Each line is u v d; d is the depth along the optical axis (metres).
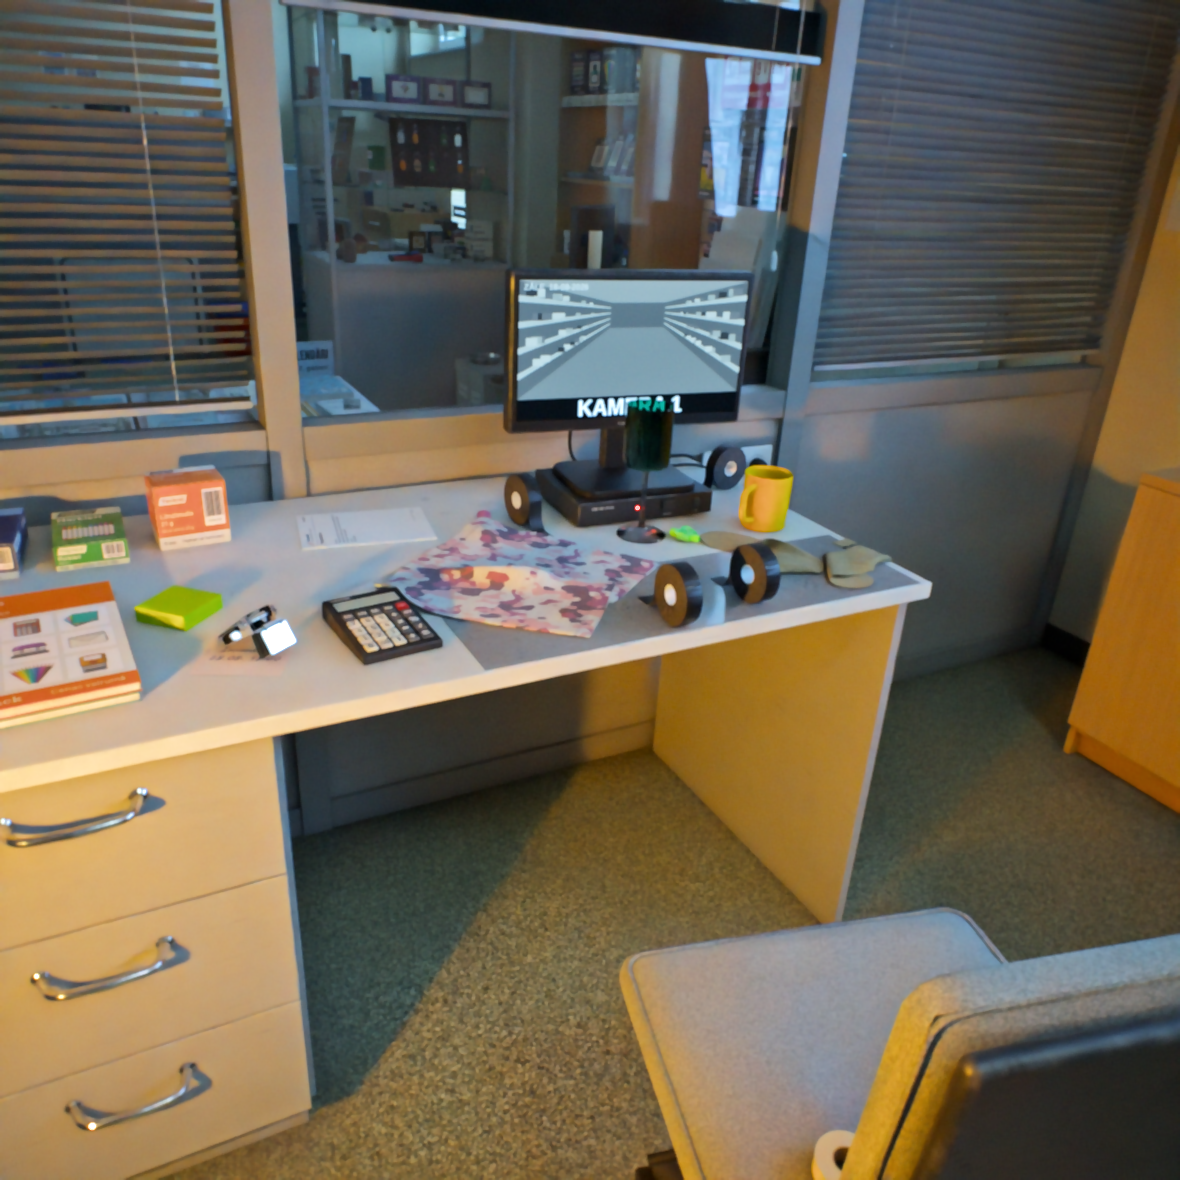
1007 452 2.547
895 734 2.445
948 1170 0.556
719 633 1.300
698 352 1.653
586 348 1.575
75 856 1.017
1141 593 2.143
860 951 1.139
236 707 1.051
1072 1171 0.595
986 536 2.644
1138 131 2.329
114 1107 1.167
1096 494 2.718
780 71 3.498
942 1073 0.549
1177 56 2.290
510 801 2.114
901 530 2.473
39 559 1.383
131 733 0.996
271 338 1.564
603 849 1.984
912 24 1.918
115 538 1.371
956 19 1.962
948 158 2.099
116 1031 1.126
